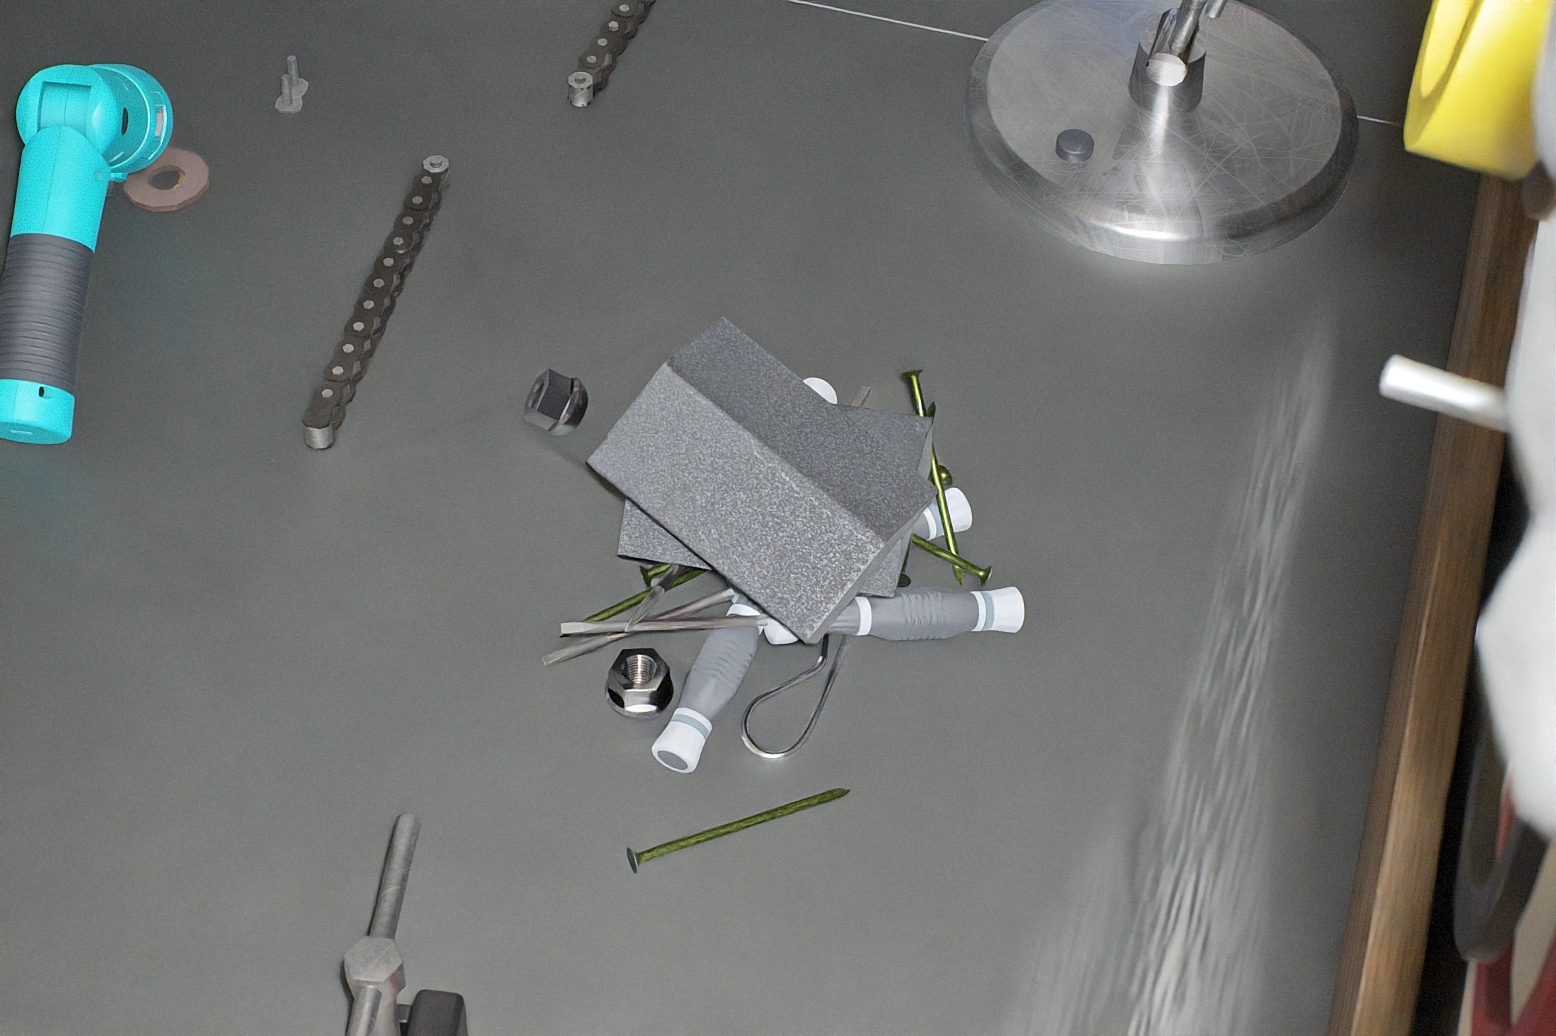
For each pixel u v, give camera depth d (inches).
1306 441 44.44
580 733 40.24
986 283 46.55
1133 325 46.02
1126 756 40.29
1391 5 51.72
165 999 37.16
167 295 45.76
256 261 46.35
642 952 37.88
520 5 50.90
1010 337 45.75
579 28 50.52
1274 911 38.63
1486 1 17.70
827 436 39.65
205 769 39.62
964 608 41.00
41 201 42.95
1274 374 45.39
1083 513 43.30
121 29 50.12
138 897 38.19
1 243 46.44
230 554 42.21
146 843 38.77
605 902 38.39
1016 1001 37.57
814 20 50.88
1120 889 38.79
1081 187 47.09
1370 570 42.73
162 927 37.89
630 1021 37.18
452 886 38.47
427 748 39.98
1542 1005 14.71
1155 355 45.58
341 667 40.88
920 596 40.80
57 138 43.18
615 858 38.86
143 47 49.81
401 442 43.81
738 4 51.11
